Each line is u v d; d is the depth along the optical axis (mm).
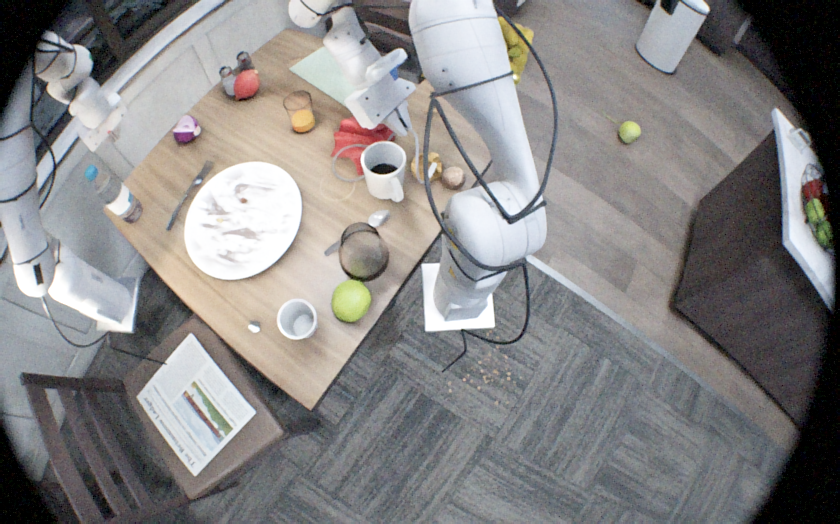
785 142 800
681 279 1530
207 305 713
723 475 1191
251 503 1220
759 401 1302
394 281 733
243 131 855
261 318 707
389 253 751
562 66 1965
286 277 734
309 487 1256
